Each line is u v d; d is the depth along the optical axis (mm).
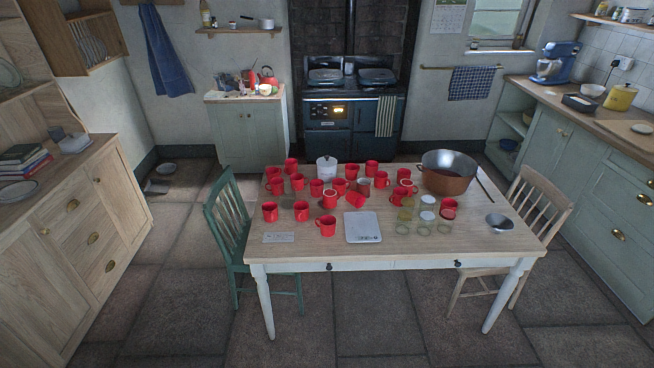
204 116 3371
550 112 2612
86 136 2035
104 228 2057
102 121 2688
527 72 3194
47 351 1613
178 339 1891
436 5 2814
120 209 2238
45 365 1636
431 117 3453
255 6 2783
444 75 3188
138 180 3204
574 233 2390
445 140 3621
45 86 1899
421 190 1823
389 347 1845
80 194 1856
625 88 2340
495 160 3480
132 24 2840
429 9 2839
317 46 3406
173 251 2468
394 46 3437
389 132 3179
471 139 3626
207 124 3426
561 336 1896
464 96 3222
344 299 2111
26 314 1510
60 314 1707
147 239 2577
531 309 2043
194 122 3408
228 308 2058
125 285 2210
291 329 1939
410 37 3188
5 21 1662
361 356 1807
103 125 2699
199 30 2720
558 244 2514
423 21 2893
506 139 3536
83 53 2201
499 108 3388
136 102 3194
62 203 1725
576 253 2435
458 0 2796
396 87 3064
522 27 3174
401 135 3575
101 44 2402
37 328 1567
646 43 2385
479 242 1483
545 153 2690
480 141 3645
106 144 2075
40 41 2068
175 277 2263
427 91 3278
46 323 1619
